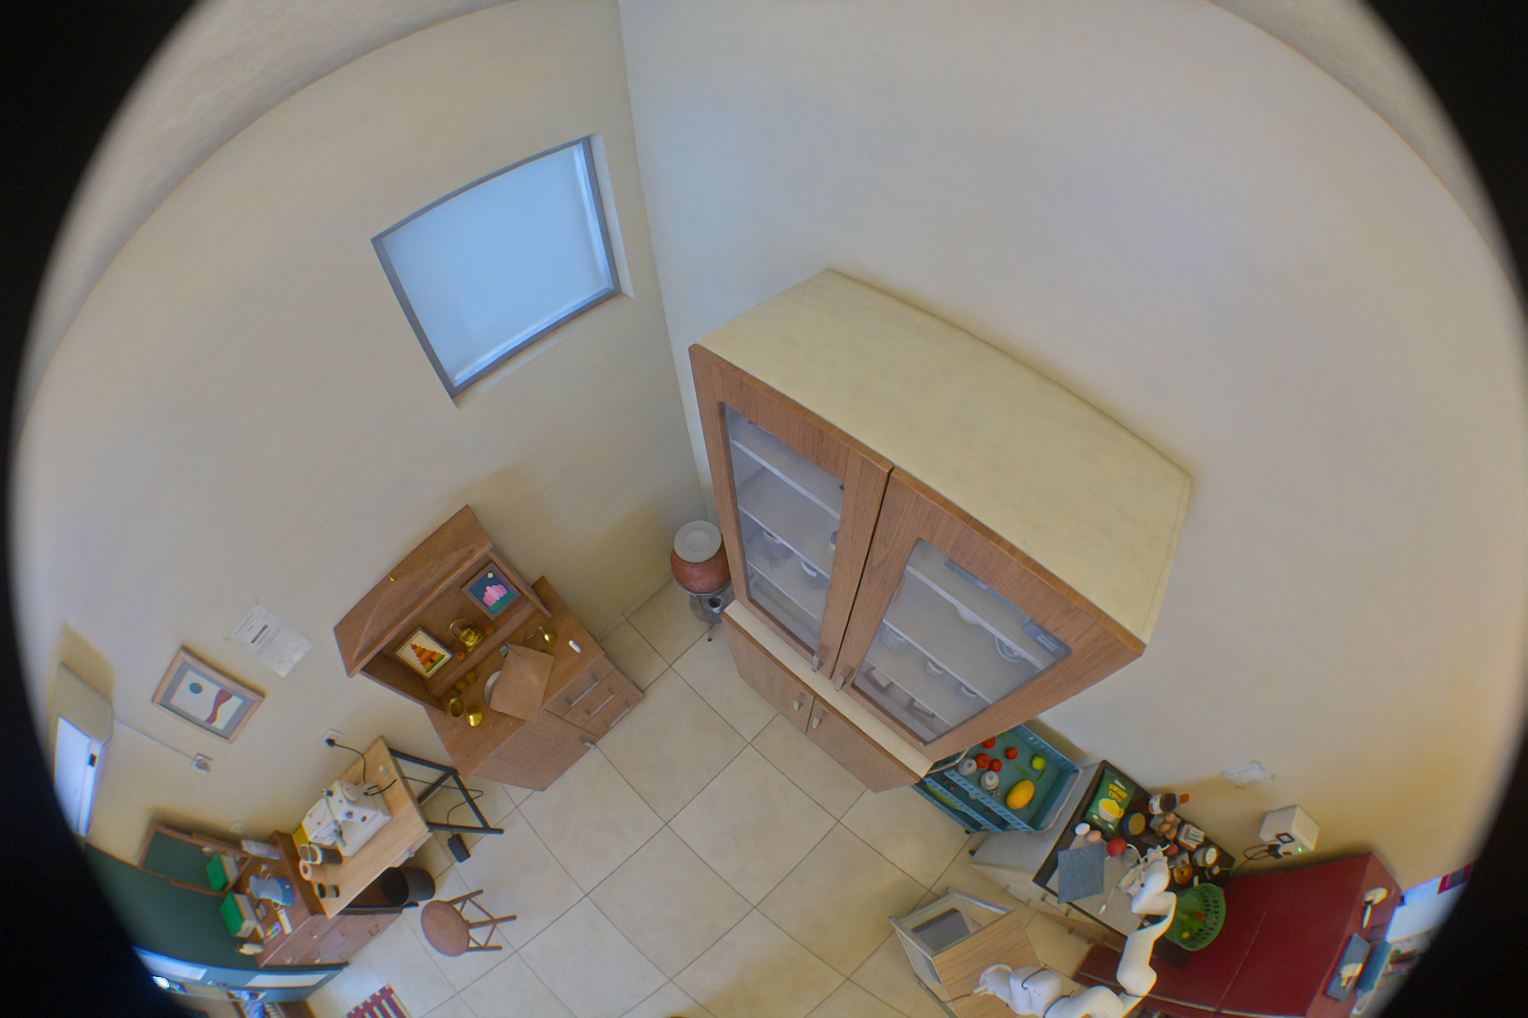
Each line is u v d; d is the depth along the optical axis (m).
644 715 2.356
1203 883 0.922
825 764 2.217
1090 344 0.708
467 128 0.750
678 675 2.487
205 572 0.650
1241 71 0.212
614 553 2.263
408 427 1.116
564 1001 1.404
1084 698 1.300
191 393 0.479
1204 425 0.613
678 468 2.289
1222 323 0.492
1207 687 0.875
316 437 0.872
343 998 0.945
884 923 1.732
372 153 0.603
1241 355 0.492
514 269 1.213
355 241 0.707
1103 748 1.365
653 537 2.449
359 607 1.193
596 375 1.597
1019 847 1.490
